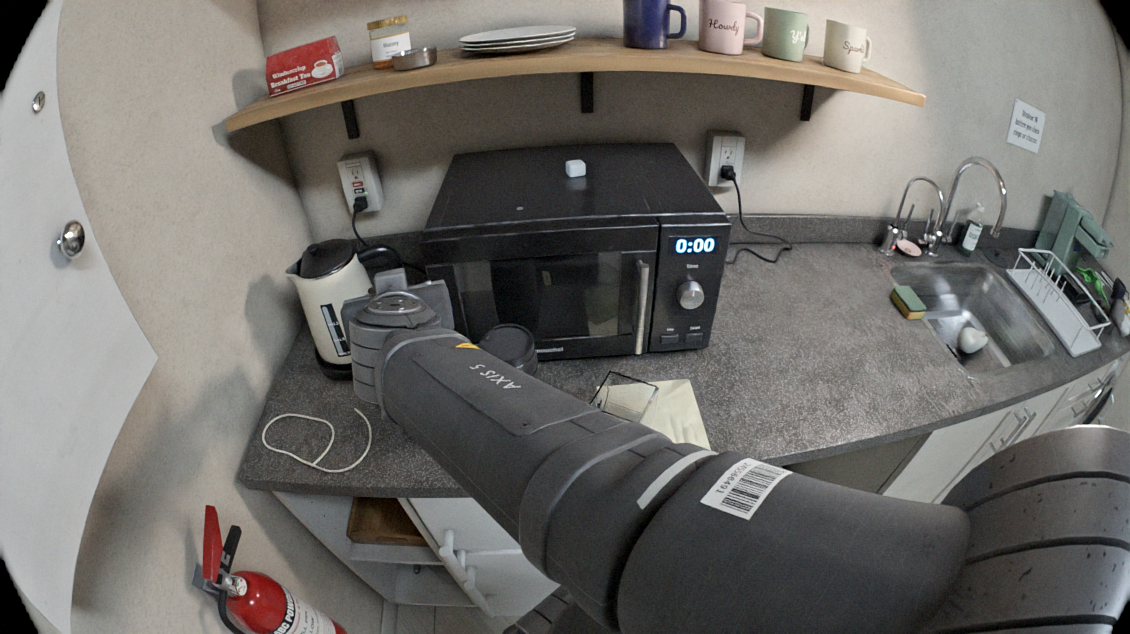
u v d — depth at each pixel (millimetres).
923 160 990
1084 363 731
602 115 919
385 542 994
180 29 444
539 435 186
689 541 117
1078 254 952
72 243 215
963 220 1119
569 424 195
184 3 427
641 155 873
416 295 425
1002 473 76
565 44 733
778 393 766
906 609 68
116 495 357
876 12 739
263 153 789
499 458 185
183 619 408
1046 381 712
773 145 975
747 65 630
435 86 845
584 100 887
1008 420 808
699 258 708
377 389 287
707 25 653
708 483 132
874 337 861
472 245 665
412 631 1215
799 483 120
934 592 66
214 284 648
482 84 854
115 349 299
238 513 638
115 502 351
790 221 1093
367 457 687
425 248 661
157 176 478
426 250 663
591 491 153
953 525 78
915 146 964
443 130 911
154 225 484
